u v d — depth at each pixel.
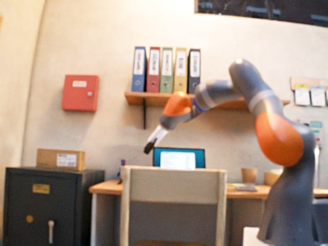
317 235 0.816
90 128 1.837
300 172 0.901
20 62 1.718
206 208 1.705
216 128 1.843
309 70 1.916
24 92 1.808
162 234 1.678
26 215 1.209
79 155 1.391
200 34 1.950
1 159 1.536
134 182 0.994
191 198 0.976
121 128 1.839
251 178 1.606
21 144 1.795
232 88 1.272
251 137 1.835
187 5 1.988
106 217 1.444
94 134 1.831
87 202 1.330
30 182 1.234
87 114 1.852
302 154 0.872
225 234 1.679
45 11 1.979
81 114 1.852
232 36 1.951
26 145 1.815
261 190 1.313
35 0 1.831
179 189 0.983
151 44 1.935
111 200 1.595
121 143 1.823
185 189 0.982
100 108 1.859
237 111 1.862
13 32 1.586
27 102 1.863
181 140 1.829
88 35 1.945
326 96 1.886
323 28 1.975
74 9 1.980
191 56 1.649
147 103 1.801
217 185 0.979
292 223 0.823
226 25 1.964
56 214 1.213
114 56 1.919
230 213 1.700
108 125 1.841
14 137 1.695
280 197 0.873
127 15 1.972
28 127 1.835
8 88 1.591
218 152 1.818
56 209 1.216
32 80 1.889
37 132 1.830
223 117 1.855
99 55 1.920
